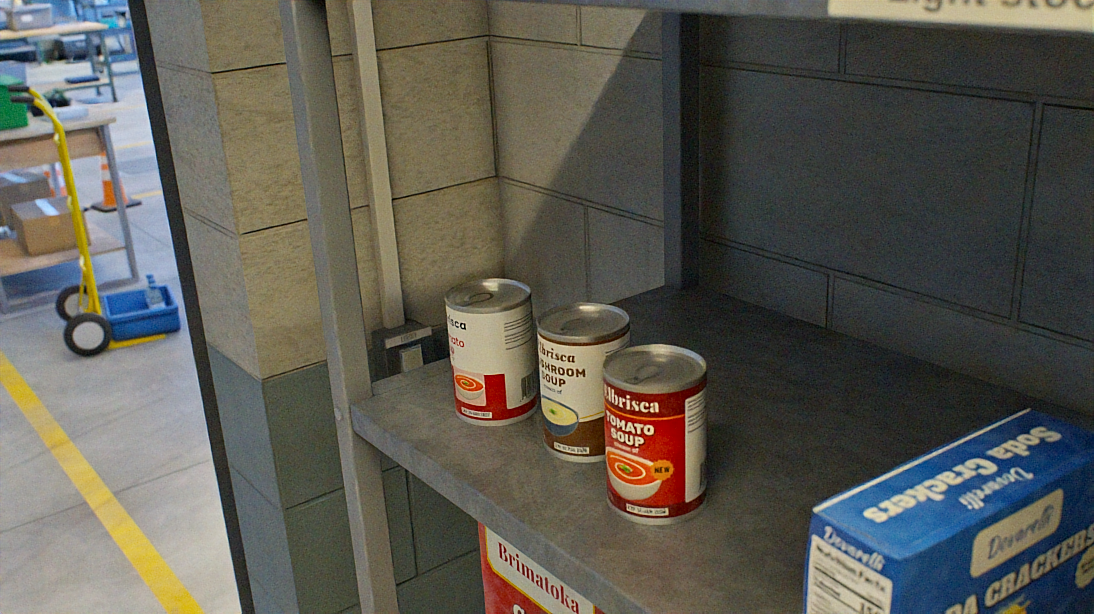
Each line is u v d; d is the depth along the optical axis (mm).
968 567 531
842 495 552
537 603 978
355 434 986
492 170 1531
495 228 1561
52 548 3237
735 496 790
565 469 840
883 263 1037
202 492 3509
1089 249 869
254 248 1336
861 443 855
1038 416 622
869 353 1019
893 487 557
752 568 704
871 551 510
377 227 1421
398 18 1376
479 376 901
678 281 1209
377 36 1364
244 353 1416
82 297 5002
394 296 1465
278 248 1356
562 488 813
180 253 1575
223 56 1249
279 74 1297
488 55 1476
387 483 1561
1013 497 542
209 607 2919
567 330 829
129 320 4778
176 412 4093
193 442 3850
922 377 964
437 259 1512
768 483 805
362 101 1361
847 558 525
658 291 1210
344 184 911
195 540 3239
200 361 1639
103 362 4601
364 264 1440
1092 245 866
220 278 1414
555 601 951
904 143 982
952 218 963
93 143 5325
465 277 1551
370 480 1010
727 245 1202
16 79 5153
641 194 1297
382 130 1386
